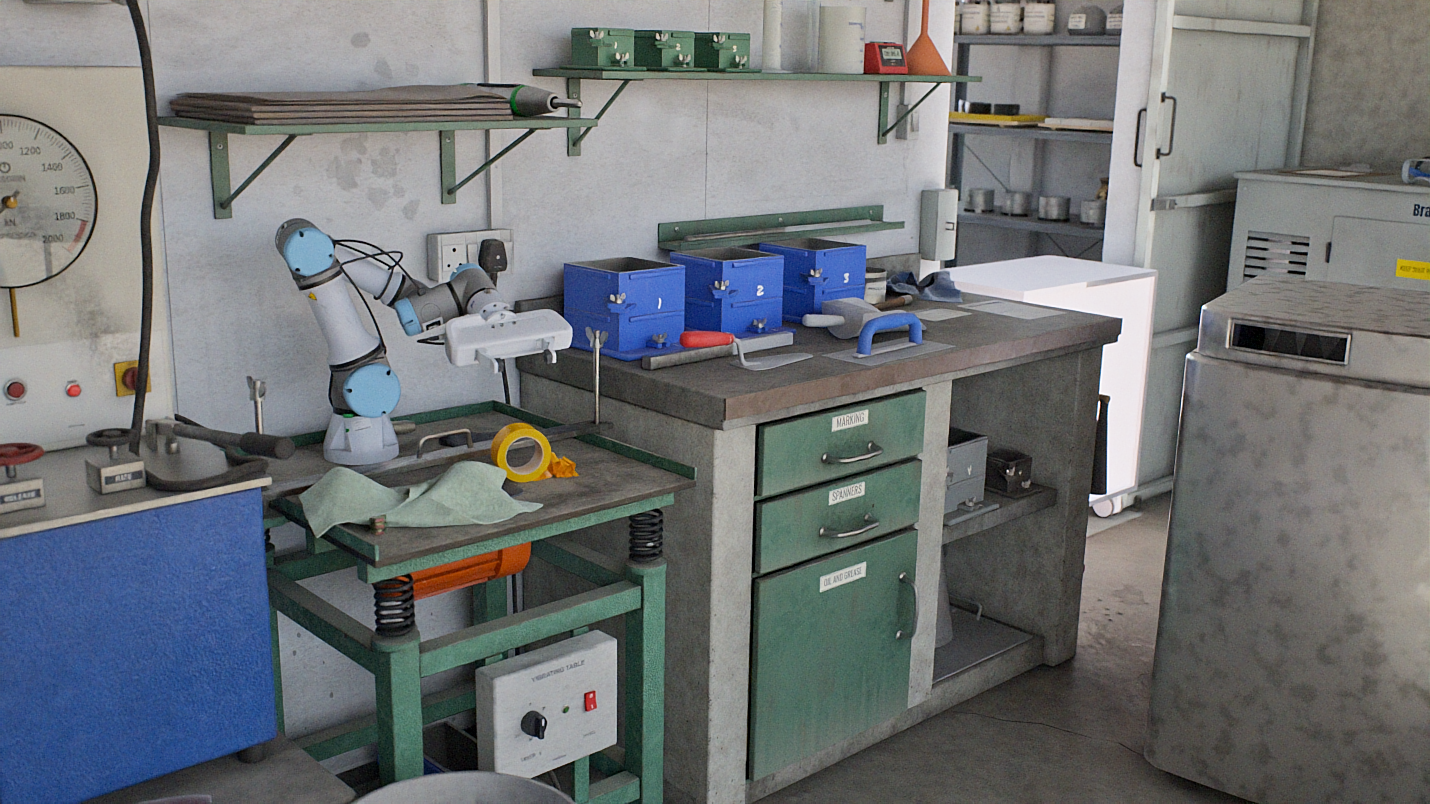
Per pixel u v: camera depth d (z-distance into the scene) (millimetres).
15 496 1715
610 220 2853
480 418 2649
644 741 2374
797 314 2983
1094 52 5394
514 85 2392
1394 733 2447
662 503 2308
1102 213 5022
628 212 2881
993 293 3822
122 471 1803
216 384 2338
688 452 2411
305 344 2436
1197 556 2607
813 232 3167
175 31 2177
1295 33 4645
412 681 2016
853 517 2627
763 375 2476
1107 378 4148
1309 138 4822
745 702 2540
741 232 3029
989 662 3147
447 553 2027
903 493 2720
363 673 2652
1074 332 3000
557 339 2173
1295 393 2433
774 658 2547
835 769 2794
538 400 2730
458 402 2682
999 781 2758
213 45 2222
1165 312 4473
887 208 3448
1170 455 4686
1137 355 4241
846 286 3004
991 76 5766
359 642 2060
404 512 2018
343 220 2440
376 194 2475
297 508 2054
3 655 1694
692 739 2528
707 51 2786
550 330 2165
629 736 2398
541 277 2761
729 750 2535
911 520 2756
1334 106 4741
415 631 2024
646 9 2810
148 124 1860
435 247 2545
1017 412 3252
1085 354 3114
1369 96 4649
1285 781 2573
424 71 2493
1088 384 3148
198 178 2248
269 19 2277
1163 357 4521
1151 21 4153
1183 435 2597
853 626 2693
